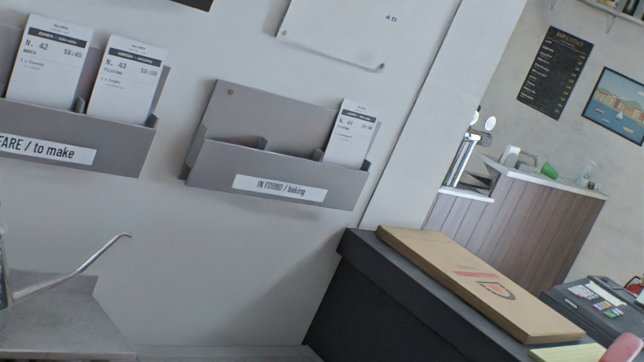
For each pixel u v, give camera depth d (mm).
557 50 6114
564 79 6043
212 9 1007
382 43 1193
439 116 1346
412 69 1264
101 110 960
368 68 1208
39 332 937
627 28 5733
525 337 1138
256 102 1104
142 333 1175
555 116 6061
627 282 5396
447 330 1162
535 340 1155
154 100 1008
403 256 1301
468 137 4532
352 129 1229
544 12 6248
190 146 1074
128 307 1138
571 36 6041
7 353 876
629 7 5590
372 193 1336
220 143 1073
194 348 1205
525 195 5001
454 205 4603
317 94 1172
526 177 4889
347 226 1335
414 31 1230
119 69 956
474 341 1128
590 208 5584
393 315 1262
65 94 923
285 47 1101
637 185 5544
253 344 1328
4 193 946
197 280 1193
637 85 5624
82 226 1034
